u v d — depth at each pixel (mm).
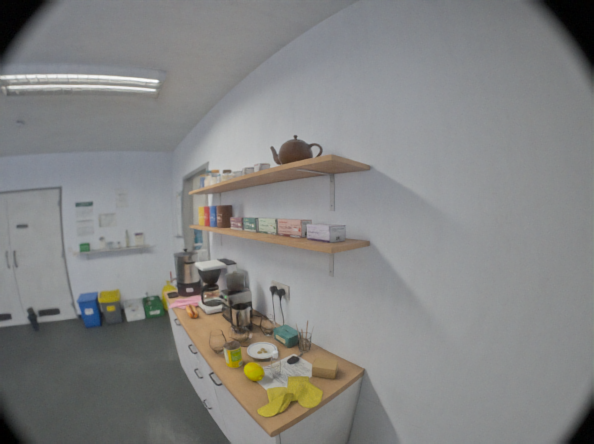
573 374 254
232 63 1221
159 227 3346
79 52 665
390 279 769
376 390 813
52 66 634
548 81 274
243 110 1457
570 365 268
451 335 590
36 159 1832
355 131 819
